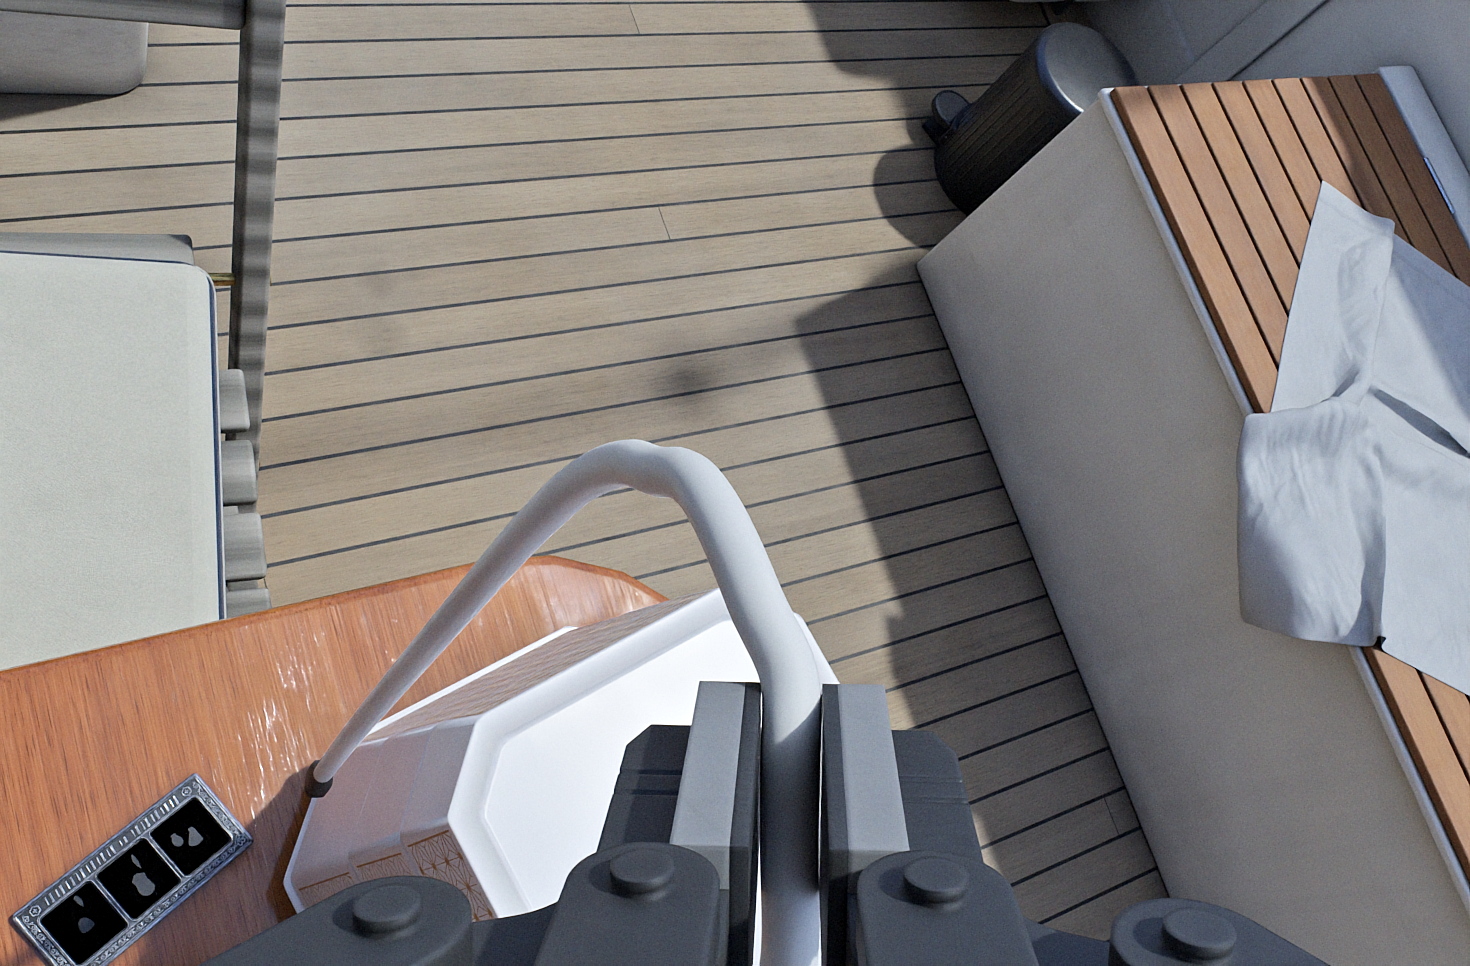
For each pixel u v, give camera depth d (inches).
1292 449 53.73
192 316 34.17
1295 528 52.75
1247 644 57.54
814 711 5.39
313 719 23.10
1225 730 59.48
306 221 58.44
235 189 36.36
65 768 21.25
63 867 20.75
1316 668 54.69
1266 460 53.53
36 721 21.32
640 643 17.94
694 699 18.04
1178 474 59.15
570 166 65.44
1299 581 52.17
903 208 73.87
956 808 4.84
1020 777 63.54
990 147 71.84
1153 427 59.91
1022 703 65.14
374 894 3.83
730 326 65.99
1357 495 54.37
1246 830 59.47
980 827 61.62
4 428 31.27
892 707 61.98
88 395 32.35
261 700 22.86
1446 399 59.45
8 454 31.10
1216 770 60.36
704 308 65.73
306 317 56.82
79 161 55.12
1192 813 62.11
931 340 71.21
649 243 65.76
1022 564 68.28
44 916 20.37
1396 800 52.56
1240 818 59.65
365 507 54.89
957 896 3.88
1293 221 59.65
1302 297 57.81
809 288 68.99
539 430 59.51
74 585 30.68
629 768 5.13
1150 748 63.70
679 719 17.84
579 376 61.37
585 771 17.02
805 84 74.17
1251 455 53.44
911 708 62.39
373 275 58.85
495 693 18.27
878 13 78.78
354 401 56.36
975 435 70.10
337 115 61.01
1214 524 57.91
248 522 34.61
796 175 71.44
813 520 63.90
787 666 5.42
